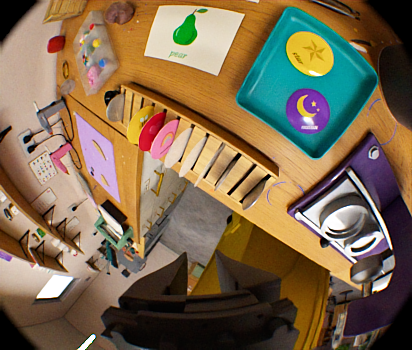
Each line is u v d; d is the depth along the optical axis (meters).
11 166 0.300
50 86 0.348
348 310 0.066
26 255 0.386
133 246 1.694
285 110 0.147
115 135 0.333
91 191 0.838
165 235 3.044
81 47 0.181
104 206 0.659
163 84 0.200
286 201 0.221
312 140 0.149
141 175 0.421
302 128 0.144
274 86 0.137
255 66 0.121
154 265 3.108
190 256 3.190
